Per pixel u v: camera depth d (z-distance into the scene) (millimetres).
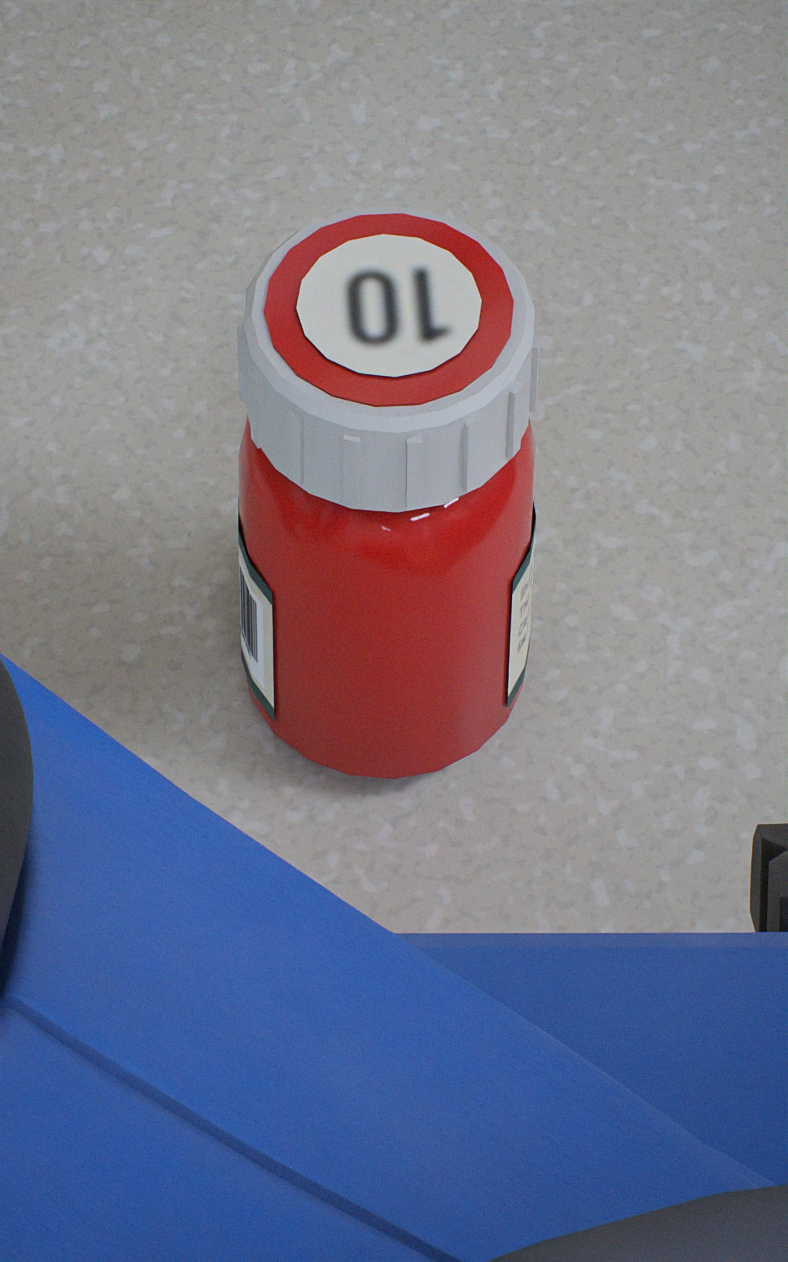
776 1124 160
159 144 488
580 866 408
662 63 500
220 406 456
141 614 432
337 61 500
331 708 405
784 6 509
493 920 403
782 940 182
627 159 487
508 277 391
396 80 497
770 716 422
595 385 458
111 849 75
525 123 492
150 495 445
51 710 79
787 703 424
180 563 438
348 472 380
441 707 405
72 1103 63
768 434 453
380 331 384
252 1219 63
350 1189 66
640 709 423
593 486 447
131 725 421
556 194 482
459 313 386
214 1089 67
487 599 398
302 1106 69
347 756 409
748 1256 56
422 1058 74
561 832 411
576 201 481
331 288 389
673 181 484
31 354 461
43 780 76
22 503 444
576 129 491
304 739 411
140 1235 60
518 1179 71
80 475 447
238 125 491
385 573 389
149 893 74
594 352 462
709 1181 76
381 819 412
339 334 384
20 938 68
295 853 409
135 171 485
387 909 403
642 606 434
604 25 506
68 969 68
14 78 497
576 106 494
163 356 461
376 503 384
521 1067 77
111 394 457
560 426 454
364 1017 75
